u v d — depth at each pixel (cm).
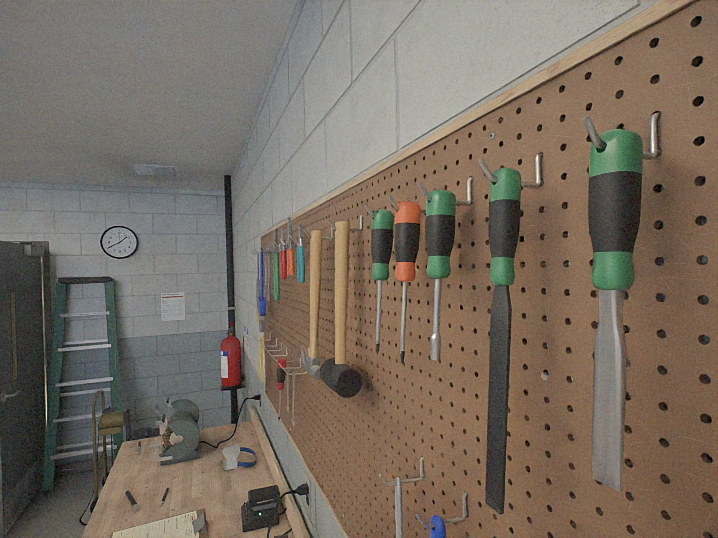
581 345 34.0
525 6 41.8
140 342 395.8
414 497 61.5
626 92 29.9
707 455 27.9
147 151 283.1
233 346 299.5
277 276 137.1
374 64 76.5
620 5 32.6
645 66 28.6
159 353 402.0
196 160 309.3
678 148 26.8
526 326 39.6
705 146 25.4
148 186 396.6
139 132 244.6
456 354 50.5
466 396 48.8
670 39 27.0
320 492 108.9
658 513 28.6
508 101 40.6
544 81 36.4
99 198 383.6
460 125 47.8
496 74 46.1
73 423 374.6
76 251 376.4
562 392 35.9
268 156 186.1
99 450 354.1
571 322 34.8
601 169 25.9
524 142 39.2
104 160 302.4
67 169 324.9
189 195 413.4
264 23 140.2
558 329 36.1
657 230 28.1
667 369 27.8
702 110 25.5
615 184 25.1
